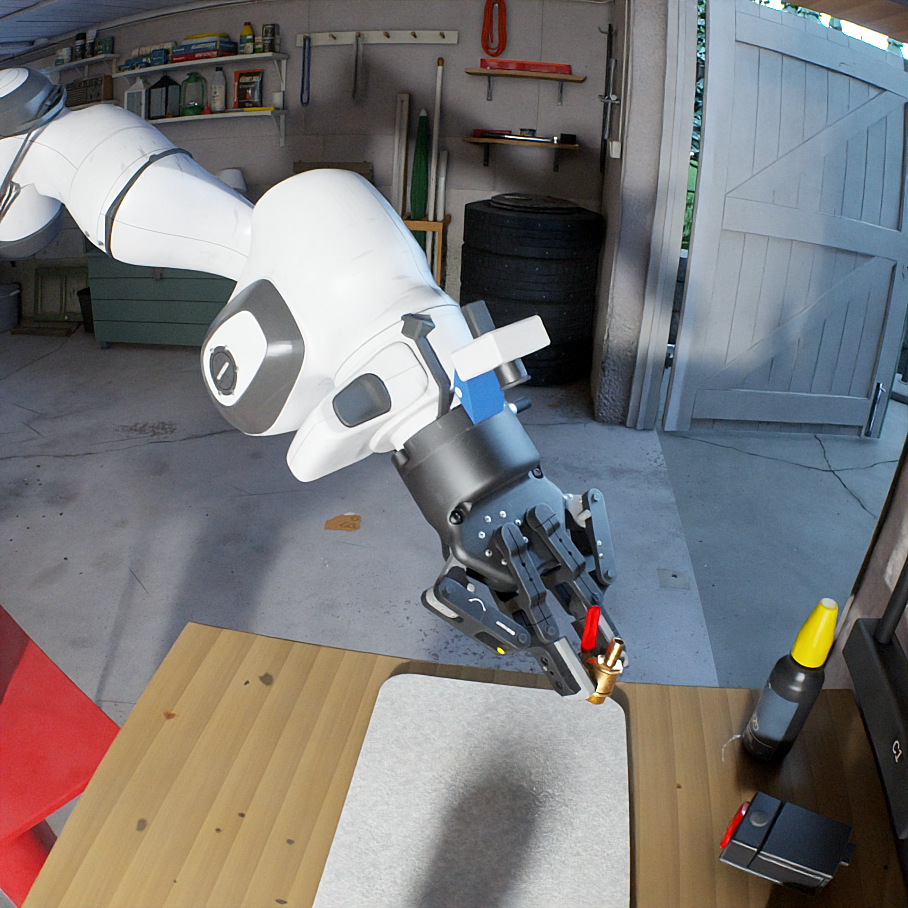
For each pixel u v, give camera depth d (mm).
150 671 1541
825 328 2664
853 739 399
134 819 336
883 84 2146
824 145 2296
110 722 587
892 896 275
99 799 344
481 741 411
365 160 3490
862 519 2282
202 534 2071
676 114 2310
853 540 2157
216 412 2864
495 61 3057
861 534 2191
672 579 1950
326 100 3368
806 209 2439
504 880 321
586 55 3095
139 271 3314
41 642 1572
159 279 3292
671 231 2522
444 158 3396
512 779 384
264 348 414
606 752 403
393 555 2033
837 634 508
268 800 364
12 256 603
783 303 2615
